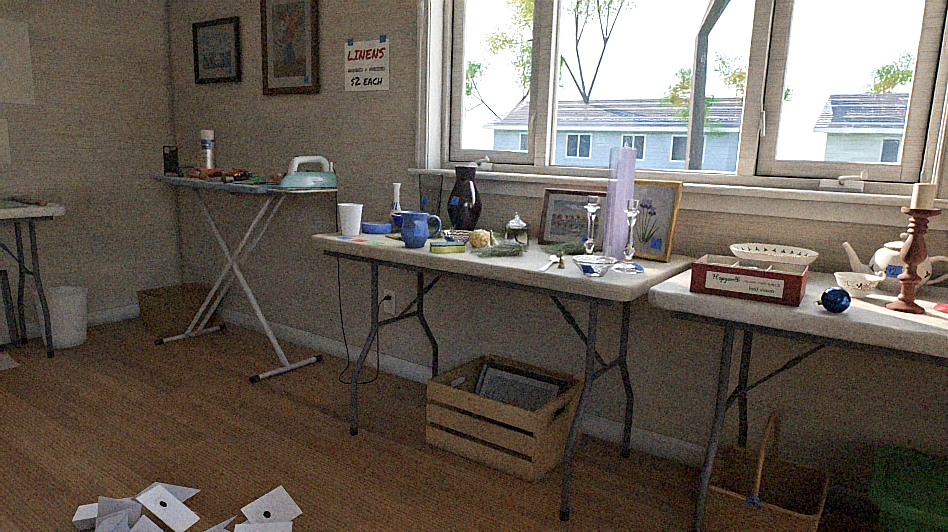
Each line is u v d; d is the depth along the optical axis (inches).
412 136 105.58
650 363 86.33
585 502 74.96
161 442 86.22
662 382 85.69
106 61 133.65
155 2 140.41
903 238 61.93
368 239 85.22
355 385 89.03
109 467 79.16
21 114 122.21
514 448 79.14
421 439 89.83
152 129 143.69
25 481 75.22
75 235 133.21
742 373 71.51
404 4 102.81
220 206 140.83
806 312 52.29
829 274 70.44
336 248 83.95
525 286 68.44
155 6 140.52
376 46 107.46
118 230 140.44
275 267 132.13
